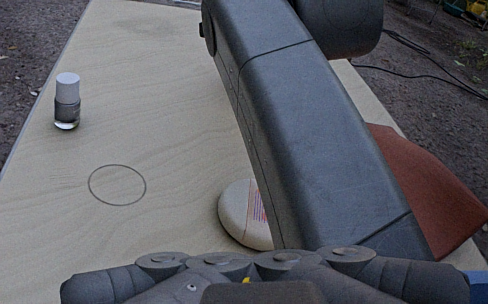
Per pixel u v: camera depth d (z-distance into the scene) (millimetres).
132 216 356
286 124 181
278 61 207
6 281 297
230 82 252
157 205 368
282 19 228
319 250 111
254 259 110
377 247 134
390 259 93
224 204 349
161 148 430
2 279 298
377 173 152
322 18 240
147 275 119
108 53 595
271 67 206
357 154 161
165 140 441
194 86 540
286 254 108
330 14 238
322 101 183
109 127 451
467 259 337
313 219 150
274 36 220
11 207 353
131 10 756
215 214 364
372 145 161
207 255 121
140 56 596
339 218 146
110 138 437
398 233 135
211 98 520
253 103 203
